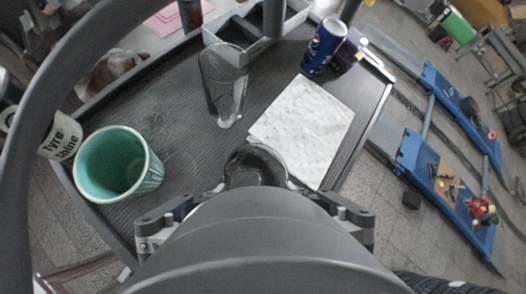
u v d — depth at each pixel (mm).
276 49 426
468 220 1357
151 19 551
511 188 1921
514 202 1831
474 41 3605
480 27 2880
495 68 3473
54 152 179
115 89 295
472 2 2685
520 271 1390
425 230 1379
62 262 806
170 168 284
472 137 1946
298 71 414
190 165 291
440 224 1429
